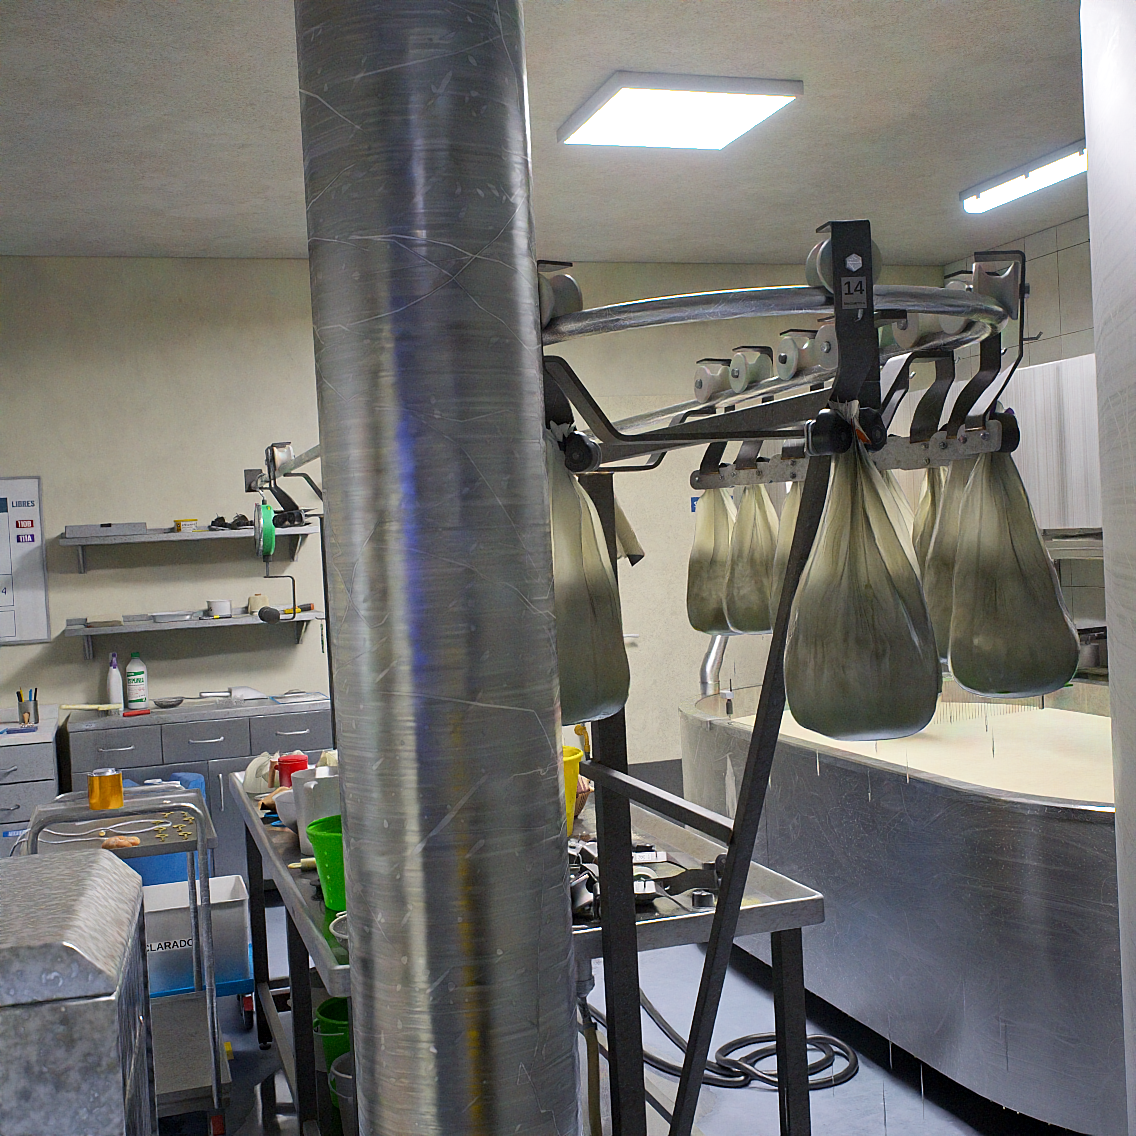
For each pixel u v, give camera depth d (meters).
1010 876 3.305
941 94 4.447
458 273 0.234
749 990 4.695
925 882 3.605
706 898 2.606
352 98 0.234
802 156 5.110
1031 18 3.803
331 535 0.244
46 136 4.390
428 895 0.235
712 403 2.411
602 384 6.901
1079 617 6.602
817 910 2.577
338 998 4.055
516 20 0.244
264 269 6.387
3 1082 2.138
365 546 0.236
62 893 2.485
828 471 1.537
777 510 5.505
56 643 6.124
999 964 3.348
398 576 0.234
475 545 0.235
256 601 6.249
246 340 6.365
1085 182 5.755
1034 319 6.791
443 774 0.235
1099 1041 3.157
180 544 6.283
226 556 6.346
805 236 6.542
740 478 2.286
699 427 1.827
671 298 1.383
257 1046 4.412
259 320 6.382
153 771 5.846
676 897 2.775
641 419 2.734
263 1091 4.041
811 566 1.369
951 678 5.342
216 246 6.090
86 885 2.545
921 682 1.326
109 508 6.187
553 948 0.245
